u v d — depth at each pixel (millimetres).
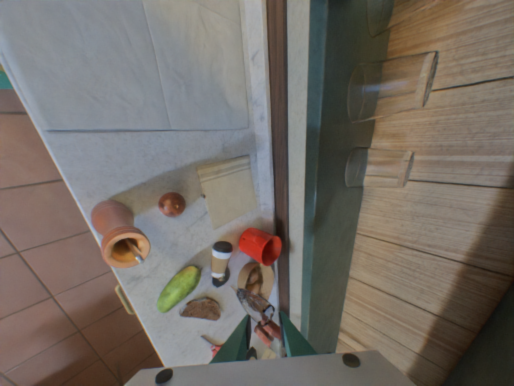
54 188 891
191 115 424
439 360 450
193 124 433
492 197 300
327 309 458
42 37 253
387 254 451
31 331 951
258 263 658
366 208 448
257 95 527
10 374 932
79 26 275
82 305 1083
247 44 492
